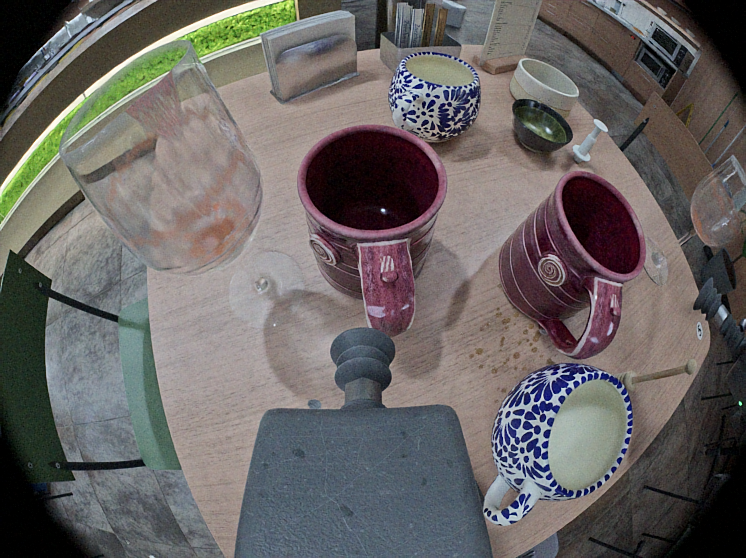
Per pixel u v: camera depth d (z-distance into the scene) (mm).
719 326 76
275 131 325
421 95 252
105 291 992
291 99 349
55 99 577
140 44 759
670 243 290
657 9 962
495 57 396
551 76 353
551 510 173
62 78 511
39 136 649
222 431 199
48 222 1064
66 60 427
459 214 284
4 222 733
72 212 1171
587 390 187
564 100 311
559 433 195
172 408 202
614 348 233
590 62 2160
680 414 802
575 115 379
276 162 305
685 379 211
